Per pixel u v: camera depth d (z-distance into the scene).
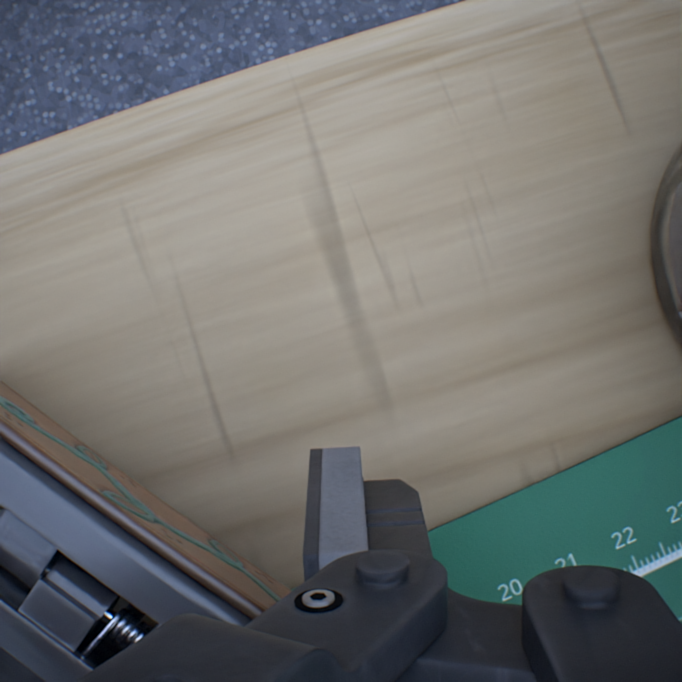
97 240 0.160
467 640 0.087
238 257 0.160
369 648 0.078
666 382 0.157
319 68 0.161
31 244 0.161
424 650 0.085
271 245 0.160
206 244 0.160
